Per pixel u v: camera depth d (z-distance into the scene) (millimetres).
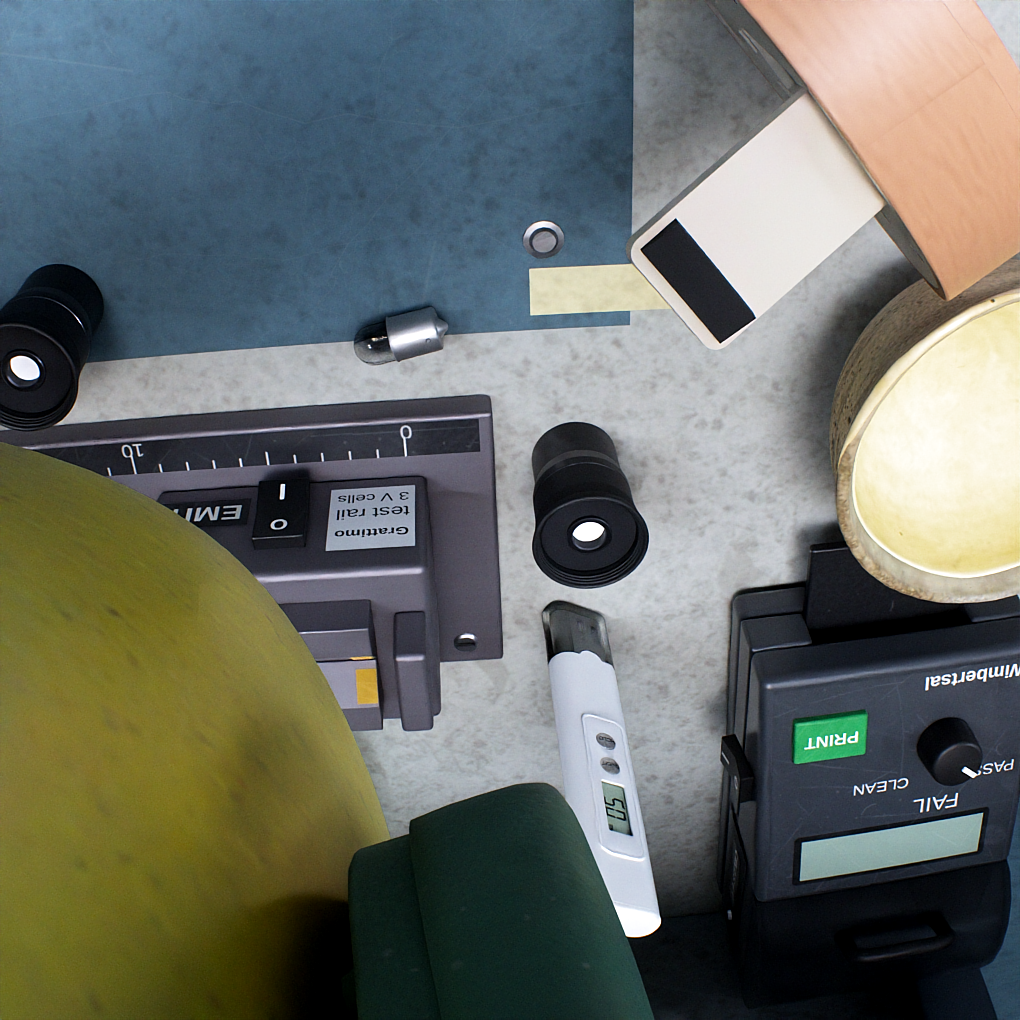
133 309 405
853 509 385
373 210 390
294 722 70
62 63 350
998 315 403
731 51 363
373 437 426
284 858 56
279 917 52
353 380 428
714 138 381
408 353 405
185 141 370
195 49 352
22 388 364
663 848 597
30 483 69
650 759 555
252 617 79
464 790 561
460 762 549
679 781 566
